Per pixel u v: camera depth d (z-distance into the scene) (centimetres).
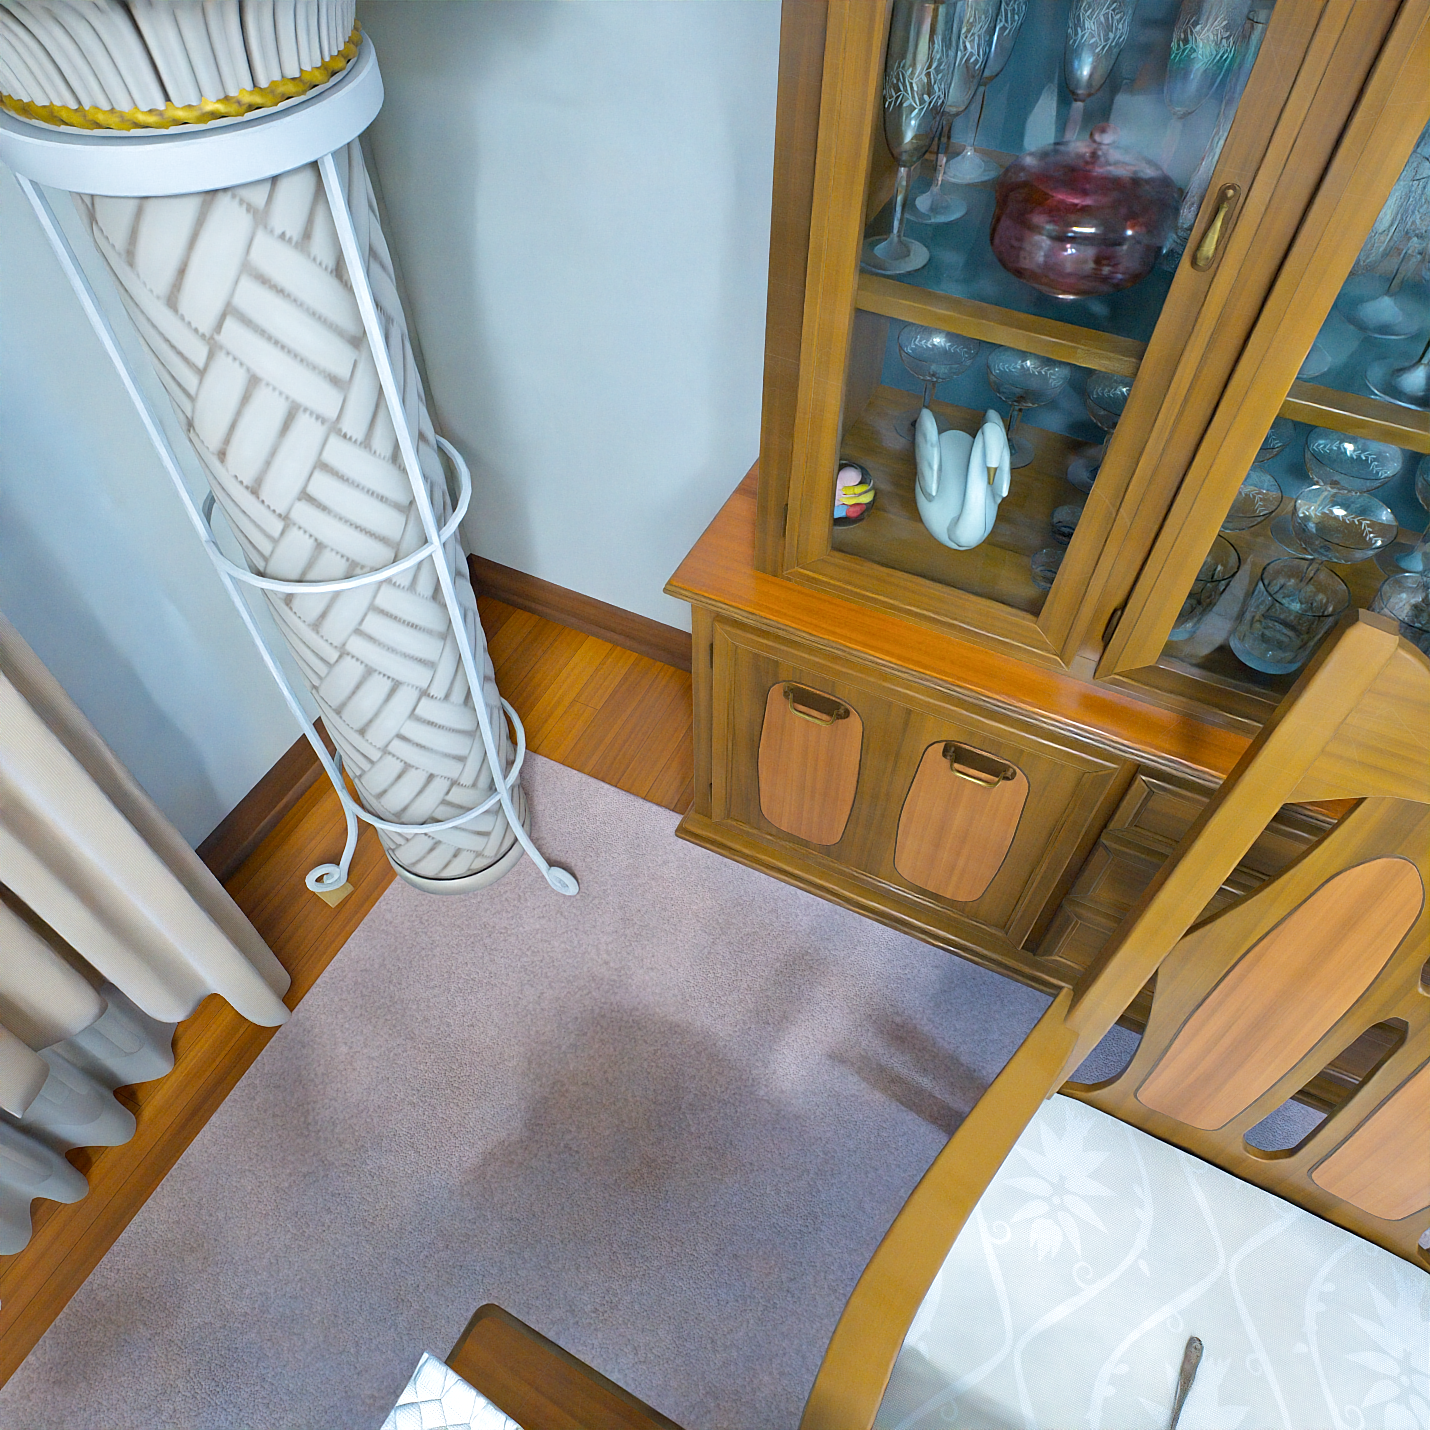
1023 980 142.3
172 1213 137.4
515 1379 64.4
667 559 181.6
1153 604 93.4
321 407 95.6
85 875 114.5
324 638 118.6
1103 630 100.2
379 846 174.4
